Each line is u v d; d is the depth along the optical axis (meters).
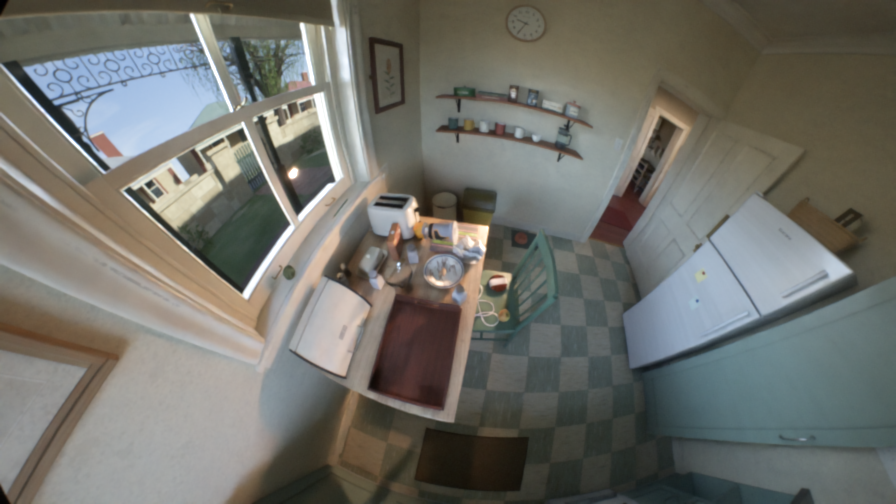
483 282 1.233
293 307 0.554
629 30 0.458
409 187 1.659
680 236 1.077
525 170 1.698
